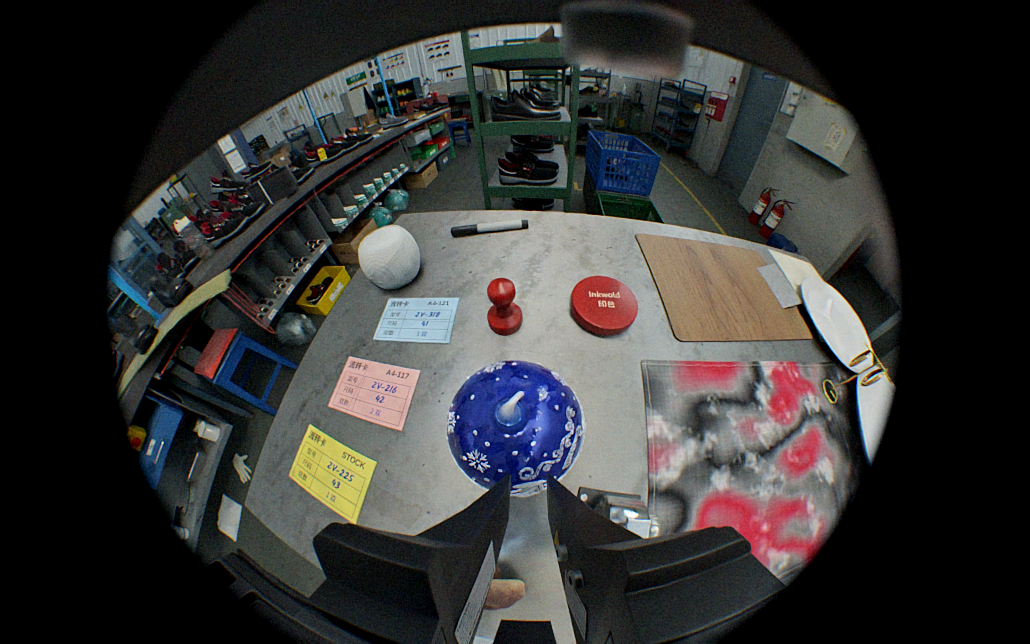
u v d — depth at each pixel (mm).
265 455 180
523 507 161
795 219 1206
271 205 847
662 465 166
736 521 112
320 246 1206
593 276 291
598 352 248
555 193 998
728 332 238
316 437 200
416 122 1893
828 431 122
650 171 1223
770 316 241
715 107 1943
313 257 1147
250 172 1114
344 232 1623
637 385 219
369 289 342
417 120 1900
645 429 191
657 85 3244
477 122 782
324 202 1291
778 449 138
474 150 3210
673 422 188
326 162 1171
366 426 212
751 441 155
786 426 150
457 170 2650
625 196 1369
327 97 4074
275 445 190
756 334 228
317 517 146
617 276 317
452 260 364
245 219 697
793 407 159
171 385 755
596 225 399
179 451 412
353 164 1536
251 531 489
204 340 997
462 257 367
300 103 4073
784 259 320
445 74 3839
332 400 228
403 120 1709
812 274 286
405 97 4250
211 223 591
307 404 226
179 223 446
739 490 129
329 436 202
